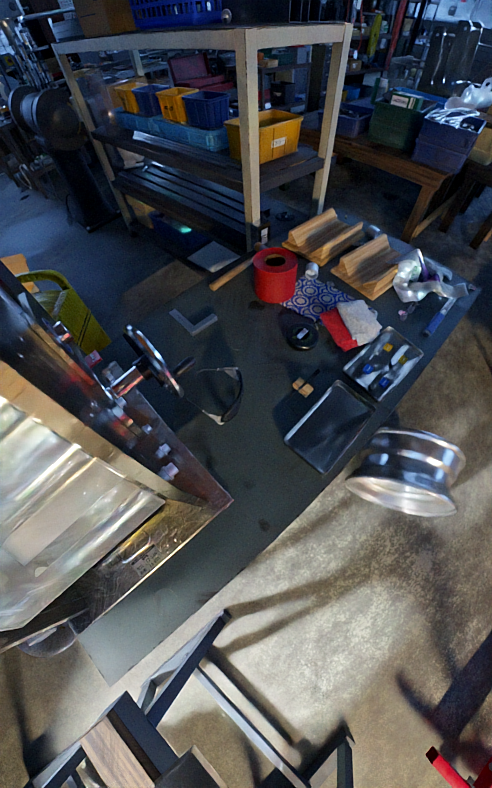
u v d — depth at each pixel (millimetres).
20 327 213
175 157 1065
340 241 1022
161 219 1875
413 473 856
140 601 570
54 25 913
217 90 2479
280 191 2450
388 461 943
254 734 785
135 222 2045
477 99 1615
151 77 2900
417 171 1561
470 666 897
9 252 2262
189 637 1005
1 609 302
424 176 1554
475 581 1043
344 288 968
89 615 484
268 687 915
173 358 853
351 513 1216
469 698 845
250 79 599
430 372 1519
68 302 914
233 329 893
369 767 768
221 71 3414
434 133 1358
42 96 1262
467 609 996
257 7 594
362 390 790
